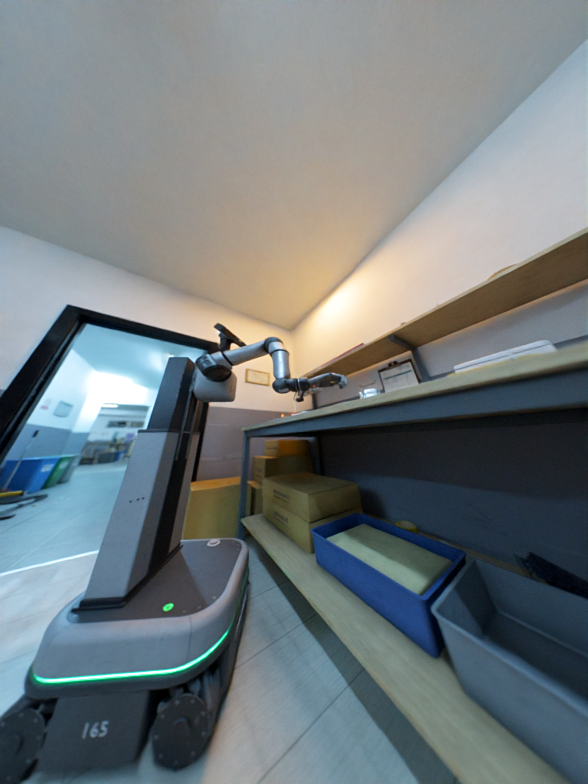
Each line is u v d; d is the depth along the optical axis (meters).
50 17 0.684
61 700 0.340
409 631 0.402
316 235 1.428
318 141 0.981
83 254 1.529
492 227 0.884
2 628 0.584
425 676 0.338
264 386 2.009
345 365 1.294
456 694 0.314
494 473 0.723
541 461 0.636
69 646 0.369
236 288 1.901
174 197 1.190
